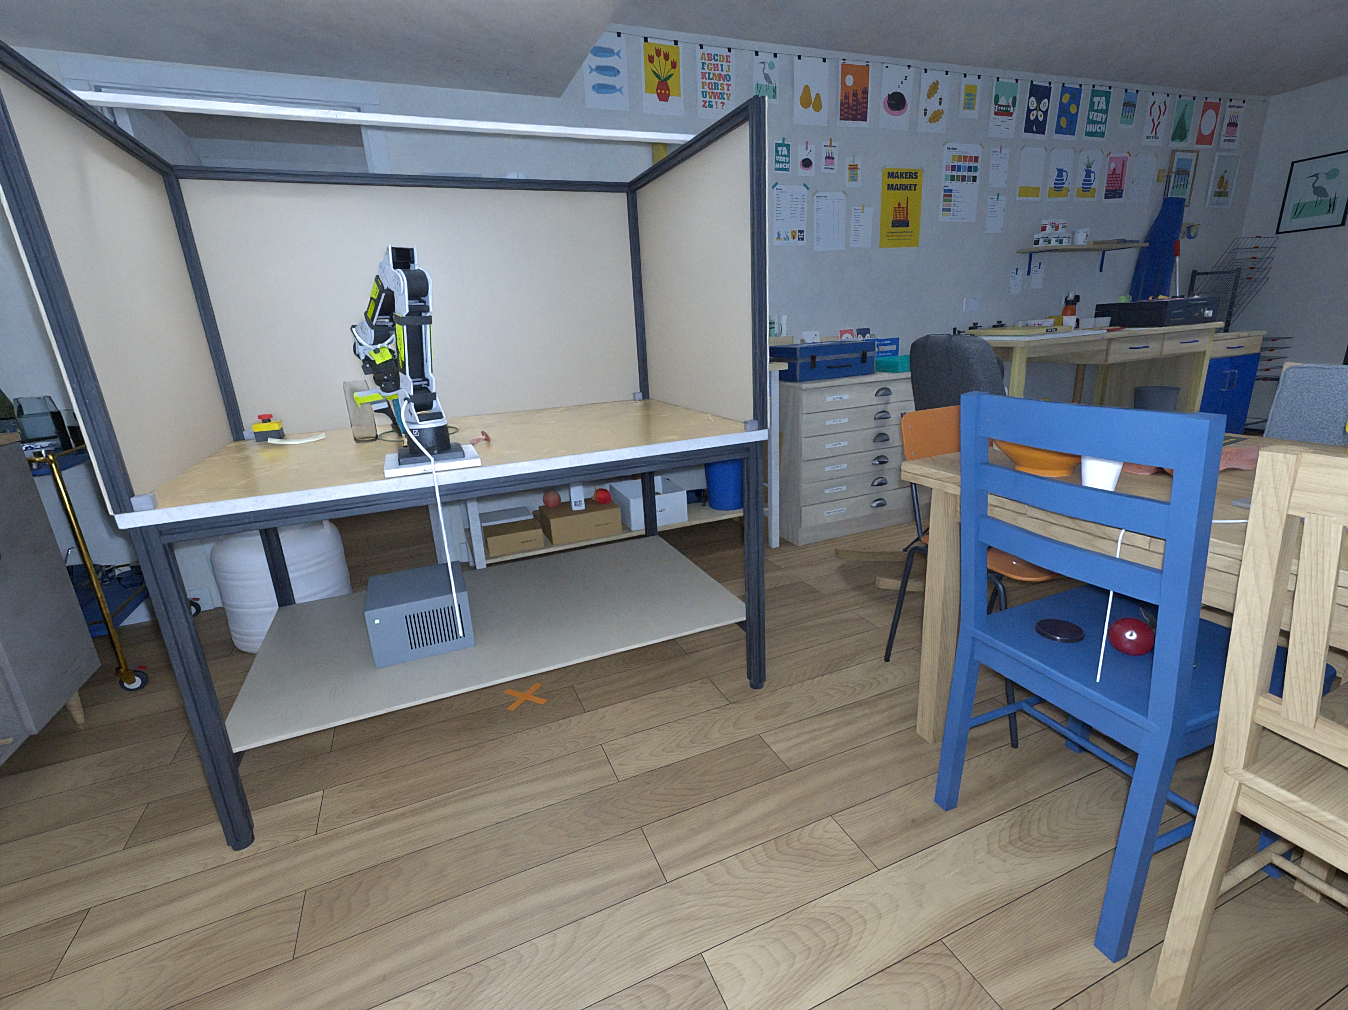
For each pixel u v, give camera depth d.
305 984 1.125
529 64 2.424
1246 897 1.192
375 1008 1.078
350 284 2.039
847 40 3.122
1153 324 3.776
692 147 1.772
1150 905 1.183
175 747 1.806
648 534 2.624
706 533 3.322
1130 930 1.078
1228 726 0.888
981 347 2.210
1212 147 4.479
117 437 1.245
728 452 1.679
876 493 3.144
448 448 1.463
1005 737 1.646
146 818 1.543
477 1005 1.071
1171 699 0.956
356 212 1.998
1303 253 4.553
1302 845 0.848
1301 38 3.548
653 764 1.614
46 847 1.477
